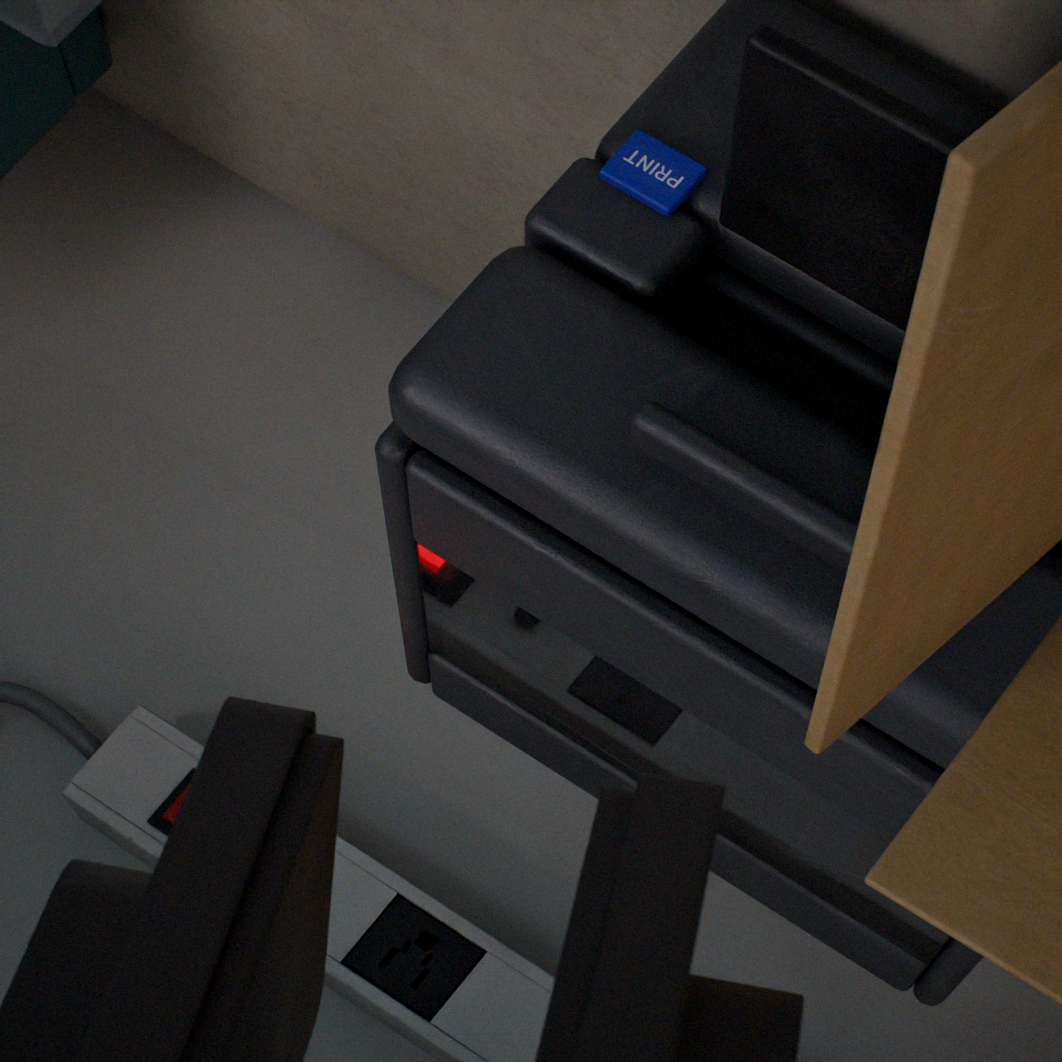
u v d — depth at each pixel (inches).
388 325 39.22
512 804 36.44
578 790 36.51
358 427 38.59
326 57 33.81
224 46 35.51
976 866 16.12
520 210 34.25
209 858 5.79
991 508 13.92
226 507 38.11
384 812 36.39
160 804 34.91
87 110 40.63
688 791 6.10
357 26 32.45
